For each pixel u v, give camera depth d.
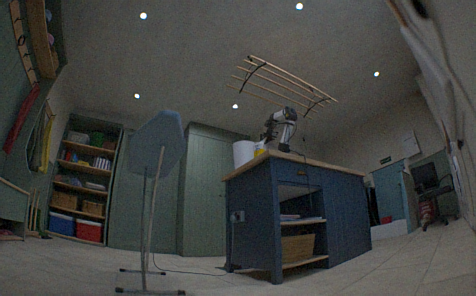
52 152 2.318
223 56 2.363
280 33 2.019
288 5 1.665
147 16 1.721
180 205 3.251
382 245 1.731
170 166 1.492
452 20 0.108
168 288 0.927
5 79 0.823
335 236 1.441
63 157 2.590
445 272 0.359
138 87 2.783
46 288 0.403
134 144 1.142
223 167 3.655
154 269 1.464
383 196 3.049
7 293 0.191
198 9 1.725
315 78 2.679
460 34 0.109
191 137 3.570
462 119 0.319
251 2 1.662
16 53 0.858
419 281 0.432
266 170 1.409
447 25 0.135
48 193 2.203
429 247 0.830
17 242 0.802
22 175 1.133
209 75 2.670
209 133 3.816
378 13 1.504
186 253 2.745
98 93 2.780
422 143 2.461
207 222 3.111
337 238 1.445
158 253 2.897
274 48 2.233
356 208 1.743
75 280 0.647
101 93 2.791
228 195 1.837
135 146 1.167
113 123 3.197
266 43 2.167
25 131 1.258
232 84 2.852
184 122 3.759
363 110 3.327
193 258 2.615
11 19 0.575
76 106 2.997
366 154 3.599
